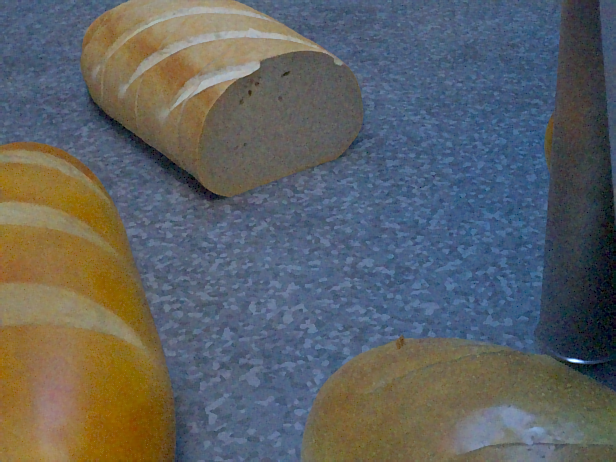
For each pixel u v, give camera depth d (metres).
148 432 0.379
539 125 0.711
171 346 0.496
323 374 0.478
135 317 0.428
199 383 0.472
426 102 0.745
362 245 0.576
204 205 0.615
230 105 0.601
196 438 0.441
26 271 0.425
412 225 0.595
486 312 0.520
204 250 0.571
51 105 0.741
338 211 0.609
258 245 0.576
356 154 0.673
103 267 0.441
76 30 0.875
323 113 0.647
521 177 0.645
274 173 0.639
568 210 0.405
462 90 0.764
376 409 0.326
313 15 0.907
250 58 0.606
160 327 0.510
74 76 0.788
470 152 0.675
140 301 0.443
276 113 0.624
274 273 0.551
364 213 0.607
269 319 0.515
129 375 0.391
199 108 0.598
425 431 0.305
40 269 0.427
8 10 0.920
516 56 0.822
